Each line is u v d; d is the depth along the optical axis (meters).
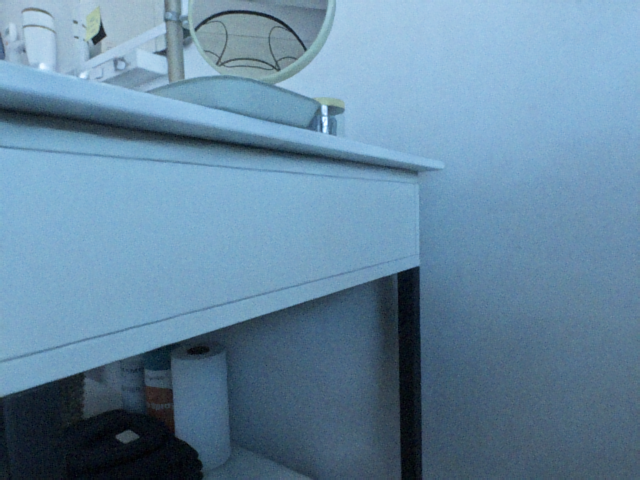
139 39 0.969
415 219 0.581
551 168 0.520
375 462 0.710
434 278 0.621
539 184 0.529
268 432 0.860
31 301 0.203
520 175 0.541
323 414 0.769
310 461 0.798
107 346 0.233
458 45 0.574
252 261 0.324
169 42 0.362
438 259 0.616
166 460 0.706
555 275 0.526
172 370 0.781
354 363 0.719
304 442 0.803
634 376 0.486
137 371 0.915
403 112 0.630
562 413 0.534
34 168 0.203
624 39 0.467
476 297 0.587
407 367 0.593
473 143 0.573
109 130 0.232
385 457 0.697
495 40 0.546
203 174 0.285
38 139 0.204
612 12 0.472
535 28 0.518
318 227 0.394
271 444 0.858
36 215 0.204
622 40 0.468
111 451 0.717
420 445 0.610
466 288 0.594
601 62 0.481
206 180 0.287
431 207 0.616
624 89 0.471
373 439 0.708
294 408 0.811
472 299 0.591
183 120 0.231
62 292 0.214
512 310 0.560
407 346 0.591
